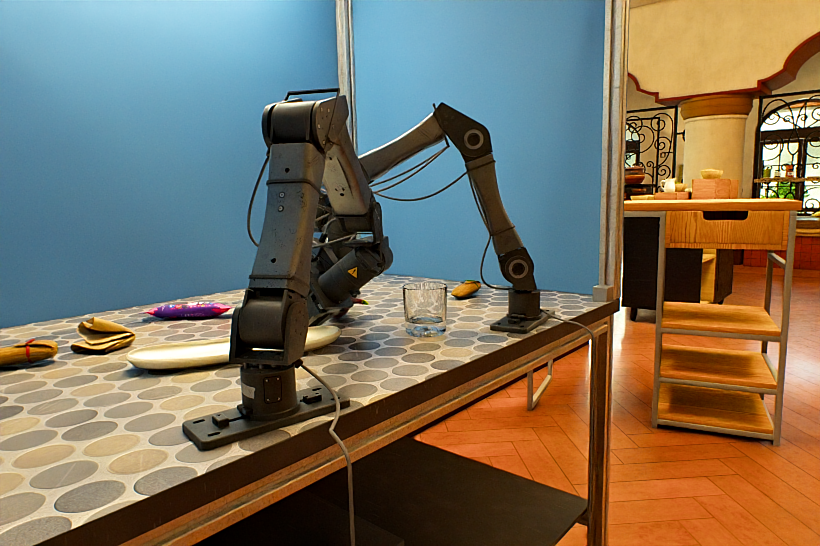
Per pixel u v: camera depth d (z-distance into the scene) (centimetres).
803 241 688.0
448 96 163.8
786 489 195.0
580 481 203.5
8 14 117.3
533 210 150.5
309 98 178.2
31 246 123.5
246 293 67.1
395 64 175.2
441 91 165.2
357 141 190.0
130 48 136.1
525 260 109.4
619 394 288.3
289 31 170.6
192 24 147.4
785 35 689.3
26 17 119.7
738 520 177.6
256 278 67.7
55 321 126.2
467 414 267.1
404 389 77.6
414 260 180.0
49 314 127.1
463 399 90.6
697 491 195.0
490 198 109.4
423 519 141.8
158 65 141.5
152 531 52.6
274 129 72.7
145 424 67.4
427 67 167.4
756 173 763.4
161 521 52.1
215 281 158.0
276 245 69.2
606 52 129.2
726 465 212.7
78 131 128.9
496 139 155.2
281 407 65.7
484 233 161.5
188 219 150.6
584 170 140.1
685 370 244.8
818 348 360.4
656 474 207.2
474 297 143.0
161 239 145.4
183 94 147.0
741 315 249.9
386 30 175.9
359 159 110.4
